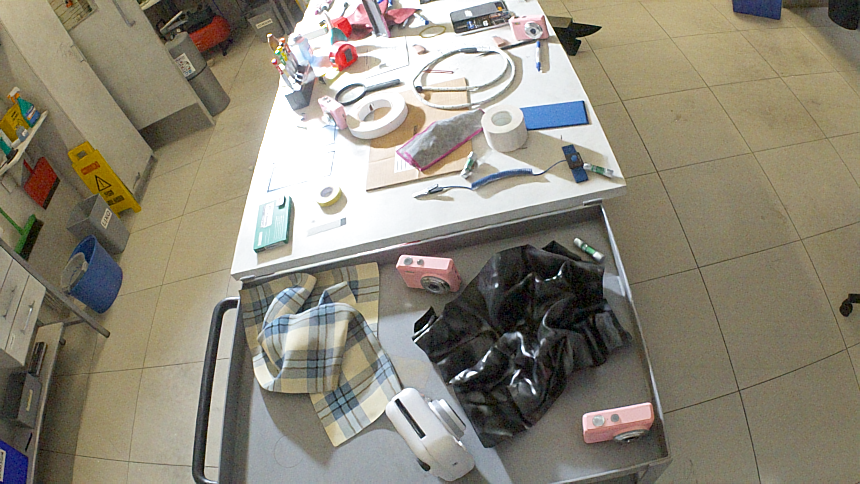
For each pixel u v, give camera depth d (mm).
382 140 1042
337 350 733
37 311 1669
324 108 1112
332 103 1087
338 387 720
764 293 1388
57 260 2319
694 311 1442
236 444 707
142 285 2262
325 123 1150
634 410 533
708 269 1507
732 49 2111
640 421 524
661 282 1538
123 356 2013
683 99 1989
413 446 522
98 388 1940
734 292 1429
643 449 552
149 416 1769
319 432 688
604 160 853
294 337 751
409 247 804
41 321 2099
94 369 2021
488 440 598
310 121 1175
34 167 2158
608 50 2323
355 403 699
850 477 928
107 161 2443
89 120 2301
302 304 817
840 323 1218
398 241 893
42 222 2231
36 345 1908
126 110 2740
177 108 2800
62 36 2039
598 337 651
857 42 1915
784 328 1296
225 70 3460
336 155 1063
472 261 794
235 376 764
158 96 2703
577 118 929
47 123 2123
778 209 1540
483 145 956
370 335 752
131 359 1986
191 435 1668
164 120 2856
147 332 2055
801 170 1596
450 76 1124
